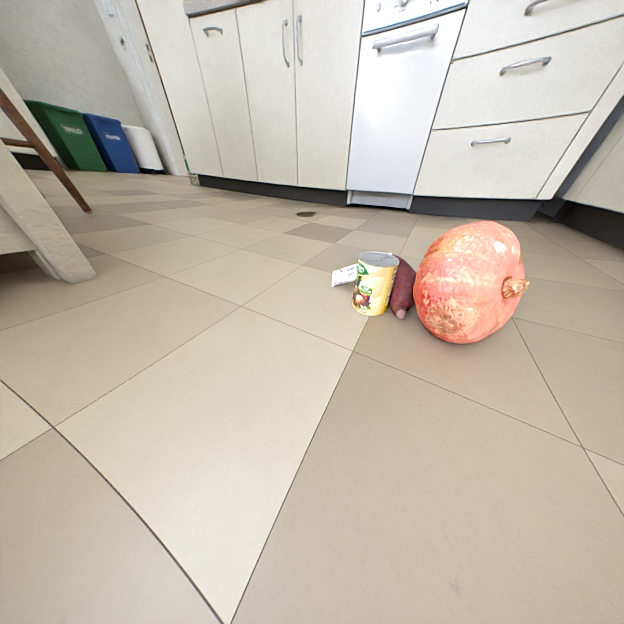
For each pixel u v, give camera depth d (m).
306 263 0.616
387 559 0.161
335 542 0.166
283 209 1.340
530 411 0.261
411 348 0.336
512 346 0.352
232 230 0.876
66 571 0.159
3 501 0.189
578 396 0.283
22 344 0.322
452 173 1.140
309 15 1.149
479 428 0.240
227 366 0.293
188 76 1.607
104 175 2.150
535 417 0.256
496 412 0.256
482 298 0.273
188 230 0.839
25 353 0.309
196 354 0.310
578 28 0.859
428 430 0.234
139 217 0.953
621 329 0.403
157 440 0.218
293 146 1.458
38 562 0.163
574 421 0.256
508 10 0.893
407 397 0.264
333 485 0.191
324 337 0.349
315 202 1.631
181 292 0.452
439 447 0.221
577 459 0.225
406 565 0.160
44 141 1.898
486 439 0.231
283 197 1.745
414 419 0.242
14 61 2.079
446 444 0.224
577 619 0.154
